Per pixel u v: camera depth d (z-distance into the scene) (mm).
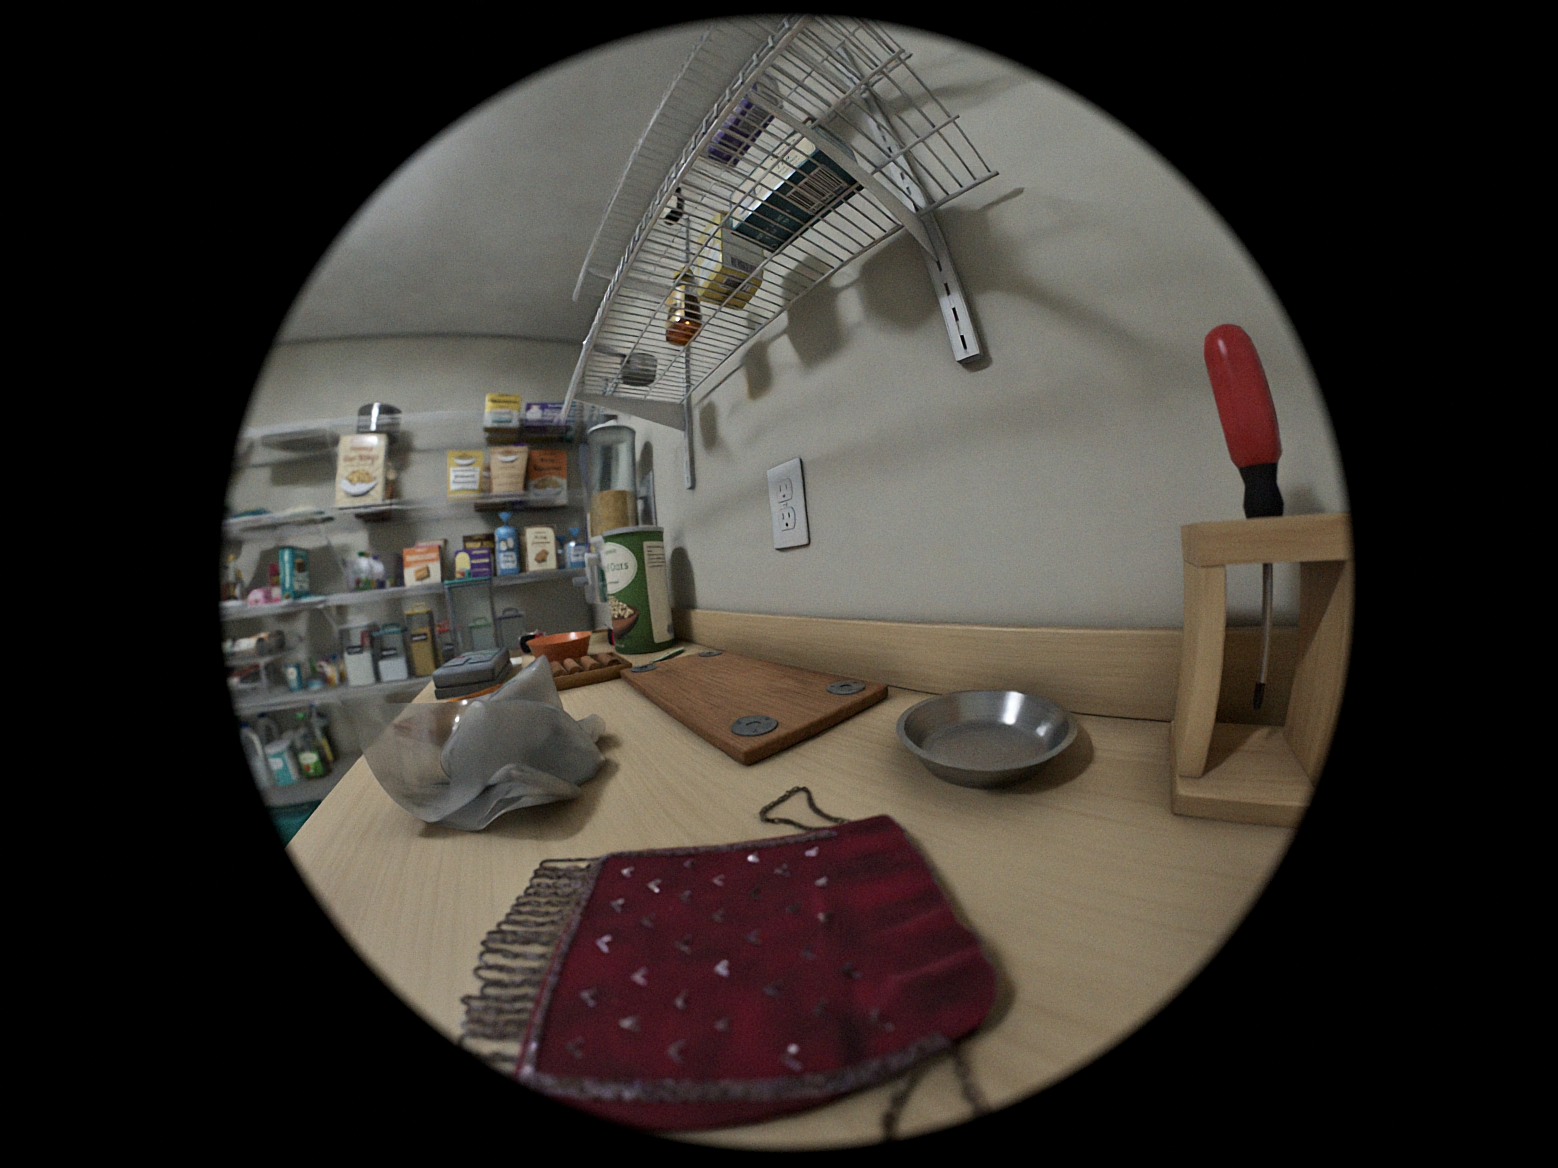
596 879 121
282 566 607
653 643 688
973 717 262
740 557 605
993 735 234
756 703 340
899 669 370
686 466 707
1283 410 98
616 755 267
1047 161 161
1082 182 149
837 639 434
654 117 254
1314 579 73
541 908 106
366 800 142
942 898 102
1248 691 127
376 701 1002
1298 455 96
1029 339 237
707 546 689
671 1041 53
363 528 999
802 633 482
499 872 121
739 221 271
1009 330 248
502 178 565
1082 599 240
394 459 1082
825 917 102
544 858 139
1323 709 58
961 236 252
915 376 331
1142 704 191
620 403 614
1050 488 251
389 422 872
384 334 941
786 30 80
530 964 76
